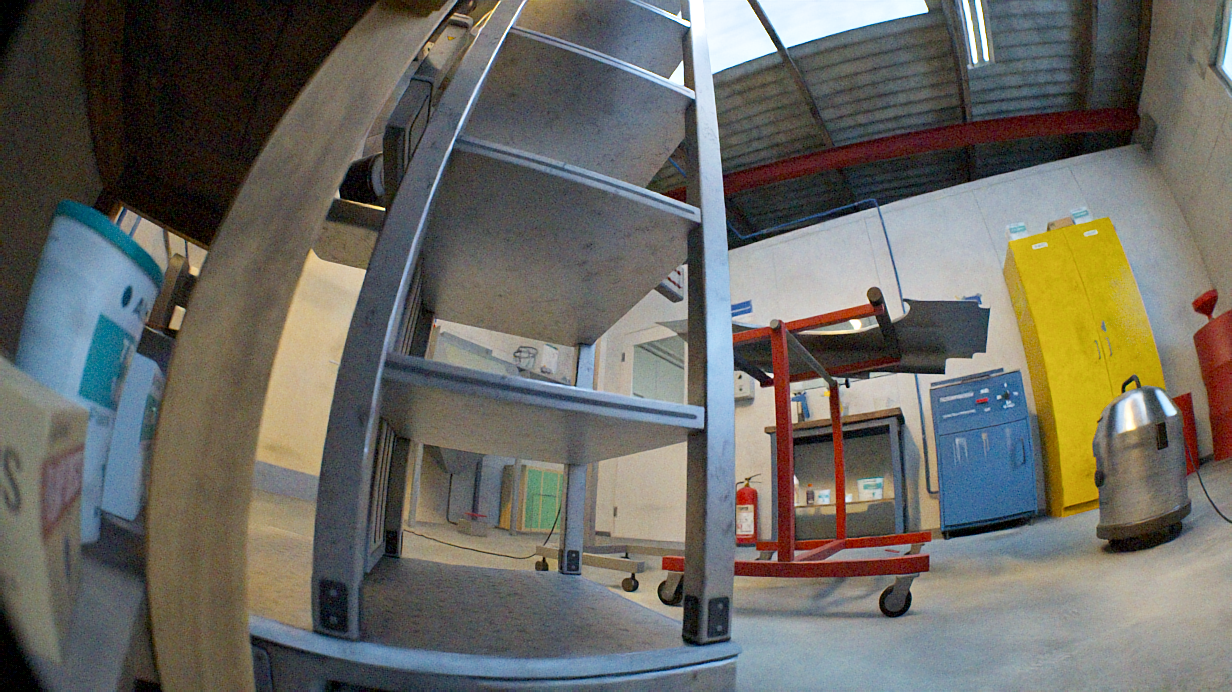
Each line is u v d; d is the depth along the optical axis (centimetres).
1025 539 131.7
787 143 393.2
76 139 23.4
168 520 11.8
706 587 38.8
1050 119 235.3
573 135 73.6
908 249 315.4
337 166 25.1
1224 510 32.9
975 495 194.4
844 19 248.6
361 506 28.3
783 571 95.1
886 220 334.5
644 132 72.8
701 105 64.9
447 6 34.9
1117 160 201.5
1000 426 197.9
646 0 90.8
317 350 265.1
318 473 245.5
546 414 41.2
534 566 166.7
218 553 13.9
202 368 15.8
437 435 63.1
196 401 15.2
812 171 373.9
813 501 280.2
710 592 38.7
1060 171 239.9
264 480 209.1
